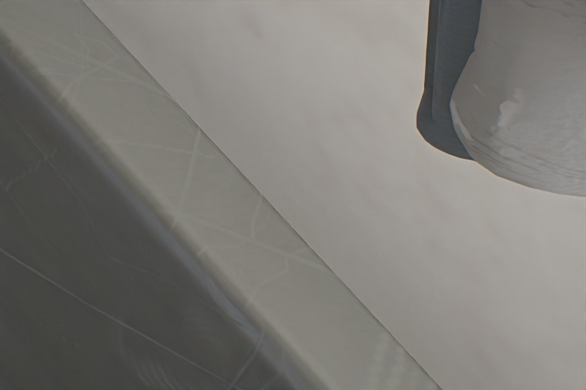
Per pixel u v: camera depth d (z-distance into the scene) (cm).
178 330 17.3
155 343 17.5
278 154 19.5
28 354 18.4
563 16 6.0
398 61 18.5
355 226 19.3
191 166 17.9
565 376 18.5
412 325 19.3
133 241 17.3
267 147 19.6
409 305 19.2
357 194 19.2
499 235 18.5
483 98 6.7
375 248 19.2
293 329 17.1
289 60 19.2
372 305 19.5
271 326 16.9
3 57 17.5
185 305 17.2
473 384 19.1
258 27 19.3
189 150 18.1
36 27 18.0
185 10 19.7
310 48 19.0
